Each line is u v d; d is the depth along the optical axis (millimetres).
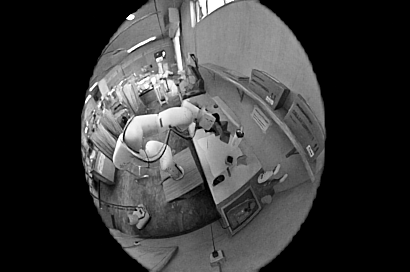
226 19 390
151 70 5280
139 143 214
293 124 199
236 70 652
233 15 303
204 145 830
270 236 151
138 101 1790
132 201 1034
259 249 127
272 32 161
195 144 844
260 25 197
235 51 546
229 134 887
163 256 222
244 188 573
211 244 388
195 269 144
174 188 612
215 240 427
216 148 804
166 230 854
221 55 751
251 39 338
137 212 792
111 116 654
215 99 1075
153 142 431
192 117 350
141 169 1498
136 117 240
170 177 649
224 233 478
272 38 191
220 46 689
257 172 637
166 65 5678
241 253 175
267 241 137
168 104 3011
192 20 909
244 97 693
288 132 221
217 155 760
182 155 798
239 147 795
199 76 1310
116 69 2989
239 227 392
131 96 1409
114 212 671
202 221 993
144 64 4554
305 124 134
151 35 2346
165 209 1082
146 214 843
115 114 3533
